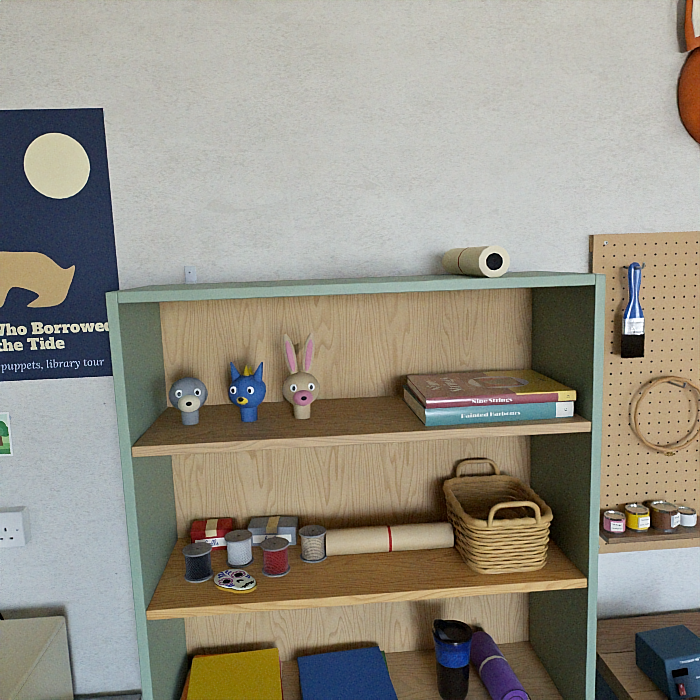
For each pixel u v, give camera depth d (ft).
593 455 3.948
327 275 4.794
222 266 4.722
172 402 4.142
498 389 4.109
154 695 3.992
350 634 5.131
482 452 4.993
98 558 4.976
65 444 4.824
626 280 4.903
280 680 4.540
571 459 4.250
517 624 5.237
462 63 4.645
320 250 4.762
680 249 4.901
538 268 4.915
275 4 4.485
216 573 4.316
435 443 4.951
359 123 4.650
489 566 4.159
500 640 5.247
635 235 4.856
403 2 4.551
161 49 4.469
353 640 5.141
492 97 4.698
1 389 4.726
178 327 4.662
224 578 4.180
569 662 4.440
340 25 4.540
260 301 4.682
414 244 4.812
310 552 4.422
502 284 3.743
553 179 4.823
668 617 5.309
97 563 4.981
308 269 4.776
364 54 4.582
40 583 4.968
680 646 4.461
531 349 4.901
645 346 4.994
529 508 4.590
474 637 4.983
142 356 4.077
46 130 4.482
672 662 4.336
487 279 3.731
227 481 4.863
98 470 4.873
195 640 5.033
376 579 4.162
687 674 4.337
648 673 4.542
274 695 4.383
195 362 4.710
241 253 4.719
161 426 4.173
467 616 5.191
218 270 4.724
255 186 4.657
